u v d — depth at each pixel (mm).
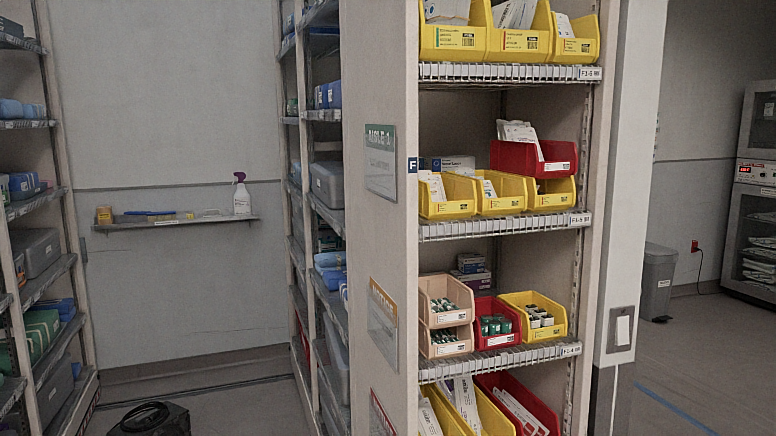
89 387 2809
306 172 2232
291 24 2620
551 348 1128
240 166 3137
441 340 1115
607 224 1112
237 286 3271
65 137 2814
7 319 1976
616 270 1132
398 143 964
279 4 2907
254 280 3299
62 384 2532
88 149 2860
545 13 999
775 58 4357
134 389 3067
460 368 1061
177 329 3204
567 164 1065
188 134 3009
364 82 1159
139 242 3036
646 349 3508
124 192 2959
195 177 3067
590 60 1034
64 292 2840
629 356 1194
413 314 990
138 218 3007
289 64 2987
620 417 1219
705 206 4426
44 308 2681
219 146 3076
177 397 2970
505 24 1017
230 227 3187
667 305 3981
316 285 2112
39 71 2608
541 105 1258
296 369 3053
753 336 3691
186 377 3201
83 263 2962
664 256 3840
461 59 952
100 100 2833
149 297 3114
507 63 993
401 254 995
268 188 3215
